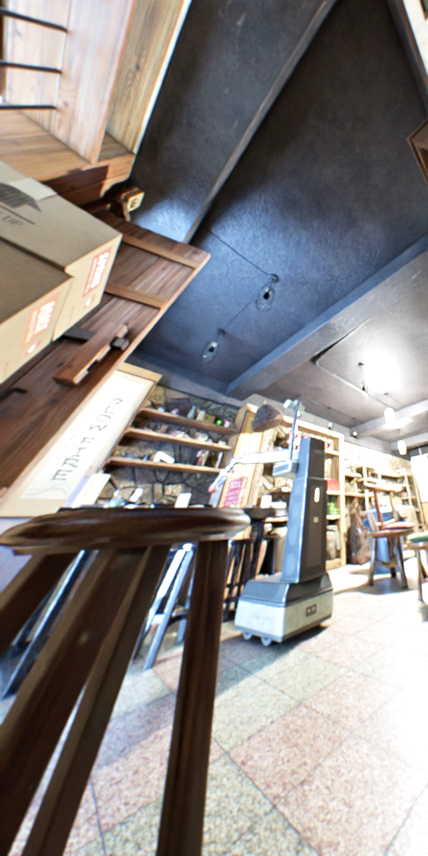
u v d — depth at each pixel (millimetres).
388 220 1993
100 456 2216
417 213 1964
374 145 1589
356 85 1364
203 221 1889
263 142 1534
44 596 264
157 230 1655
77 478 2045
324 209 1887
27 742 161
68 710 181
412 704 796
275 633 1288
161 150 1318
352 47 1252
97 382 834
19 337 509
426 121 1059
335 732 712
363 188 1789
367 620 1545
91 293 729
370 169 1696
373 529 2747
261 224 1941
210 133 1278
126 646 322
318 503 1855
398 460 7537
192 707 255
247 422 3610
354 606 1841
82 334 870
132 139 1228
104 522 236
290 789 561
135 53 1011
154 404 2989
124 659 318
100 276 709
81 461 2108
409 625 1413
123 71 1047
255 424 3360
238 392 3693
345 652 1171
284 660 1145
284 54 1083
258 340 3095
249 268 2253
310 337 2771
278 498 3735
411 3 958
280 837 471
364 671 1003
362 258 2259
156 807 542
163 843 211
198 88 1145
